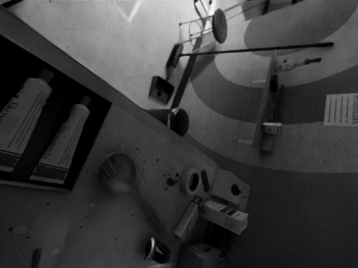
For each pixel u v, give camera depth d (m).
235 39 1.646
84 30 1.073
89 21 1.091
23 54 0.225
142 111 0.395
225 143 1.257
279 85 1.194
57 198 0.276
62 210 0.283
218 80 1.558
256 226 0.940
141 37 1.414
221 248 0.812
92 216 0.325
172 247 0.542
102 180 0.320
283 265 0.814
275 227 0.890
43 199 0.261
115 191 0.334
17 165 0.231
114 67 1.254
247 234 0.949
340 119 0.912
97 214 0.332
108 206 0.349
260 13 3.900
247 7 3.228
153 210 0.426
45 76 0.228
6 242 0.233
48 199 0.266
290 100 1.108
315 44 1.123
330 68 1.045
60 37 0.979
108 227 0.354
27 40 0.230
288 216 0.877
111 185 0.340
